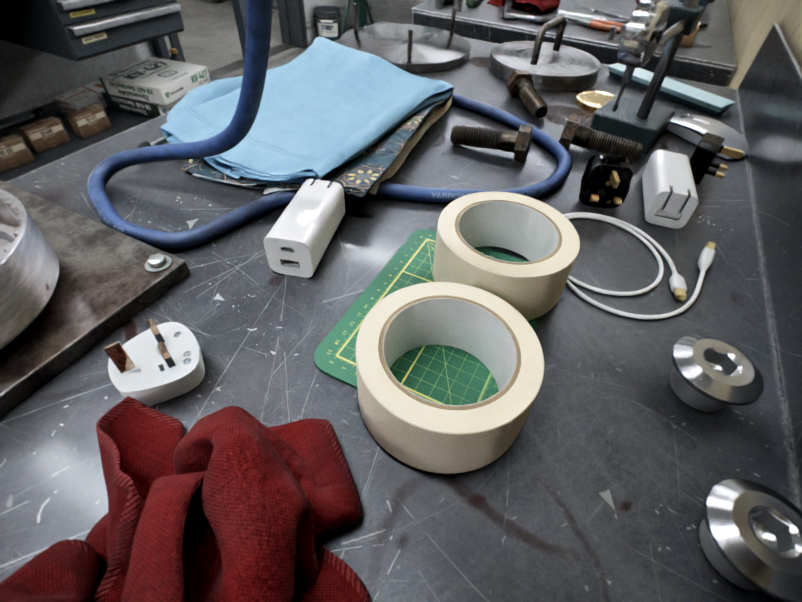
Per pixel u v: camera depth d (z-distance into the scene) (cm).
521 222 36.8
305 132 48.2
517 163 51.4
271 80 55.5
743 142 55.4
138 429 24.6
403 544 22.2
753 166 52.1
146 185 44.2
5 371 26.6
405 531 22.6
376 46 75.5
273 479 17.4
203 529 17.7
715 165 49.5
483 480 24.7
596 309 34.8
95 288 31.9
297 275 35.6
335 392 28.3
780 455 26.7
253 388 28.2
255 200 40.9
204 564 17.0
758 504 21.3
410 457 23.9
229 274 35.6
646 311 35.0
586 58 74.0
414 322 28.5
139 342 27.8
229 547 15.5
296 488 17.9
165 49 244.1
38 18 146.5
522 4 106.9
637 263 39.2
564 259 31.0
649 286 36.6
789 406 28.7
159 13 167.7
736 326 34.3
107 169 42.5
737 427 27.9
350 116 52.2
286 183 42.3
